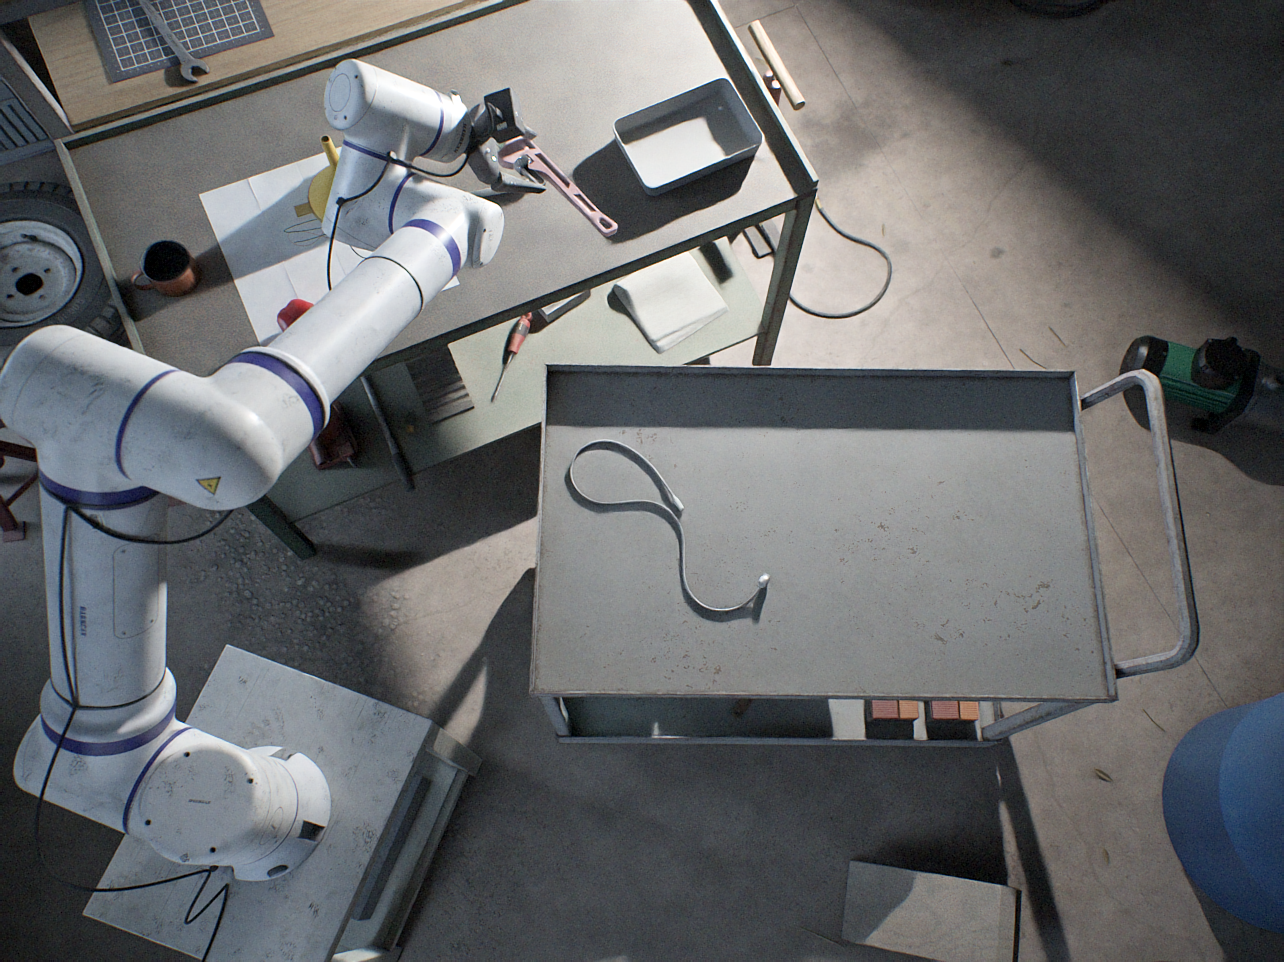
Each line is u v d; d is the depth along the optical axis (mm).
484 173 1791
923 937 2303
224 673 1879
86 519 1307
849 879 2428
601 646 1797
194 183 2049
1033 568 1861
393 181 1663
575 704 2340
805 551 1859
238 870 1726
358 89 1597
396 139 1656
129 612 1417
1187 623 1685
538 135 2106
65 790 1570
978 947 2241
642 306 2611
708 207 2068
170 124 2087
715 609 1818
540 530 1846
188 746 1596
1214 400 2702
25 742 1573
